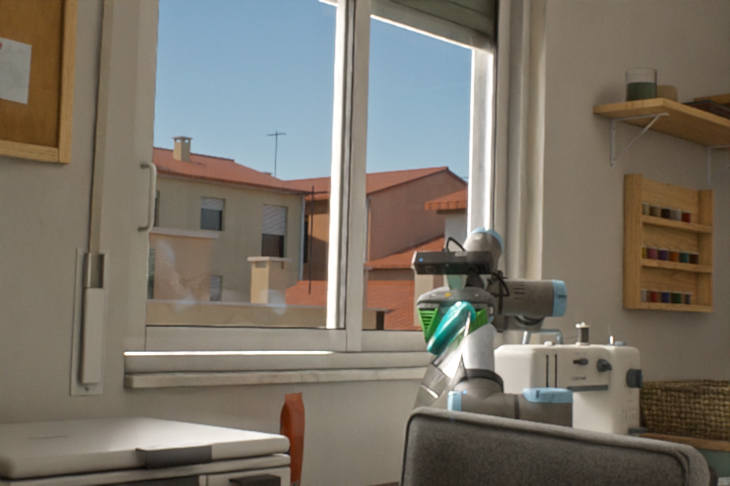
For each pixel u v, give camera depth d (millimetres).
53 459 1288
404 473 1284
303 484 2125
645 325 3095
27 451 1318
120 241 1833
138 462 1373
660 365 3152
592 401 2355
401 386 2338
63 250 1754
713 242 3410
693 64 3337
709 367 3373
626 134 3040
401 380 2339
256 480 1476
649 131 3133
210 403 1964
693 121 2982
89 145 1793
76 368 1764
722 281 3450
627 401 2344
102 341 1800
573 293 2830
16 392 1690
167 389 1896
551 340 2753
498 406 1949
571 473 1044
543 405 1941
